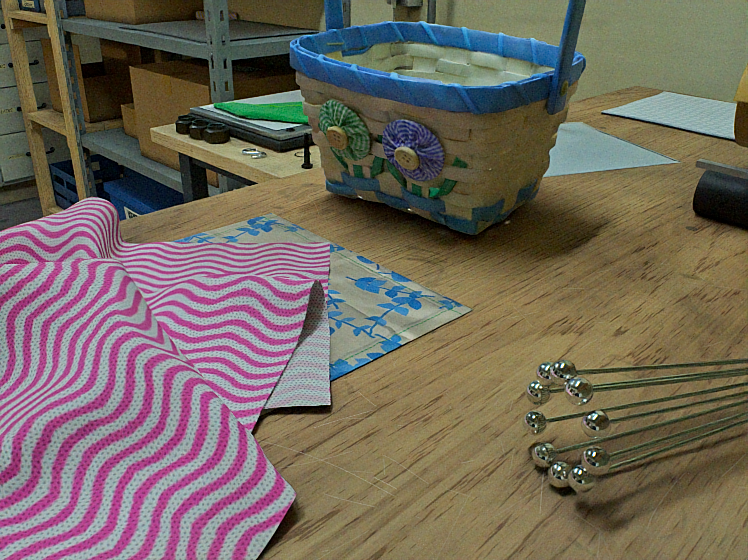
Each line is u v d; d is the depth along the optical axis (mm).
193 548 219
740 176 463
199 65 1848
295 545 224
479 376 315
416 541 226
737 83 1088
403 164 432
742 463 262
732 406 282
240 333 331
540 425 260
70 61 2083
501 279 407
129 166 1927
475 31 523
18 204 3028
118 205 2205
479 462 262
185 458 244
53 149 3025
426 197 453
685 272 421
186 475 240
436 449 269
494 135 406
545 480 254
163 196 2108
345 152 474
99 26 1803
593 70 1261
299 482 251
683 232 481
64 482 238
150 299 360
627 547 225
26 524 225
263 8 1896
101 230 402
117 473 242
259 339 328
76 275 302
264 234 461
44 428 244
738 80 1085
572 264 428
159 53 2294
